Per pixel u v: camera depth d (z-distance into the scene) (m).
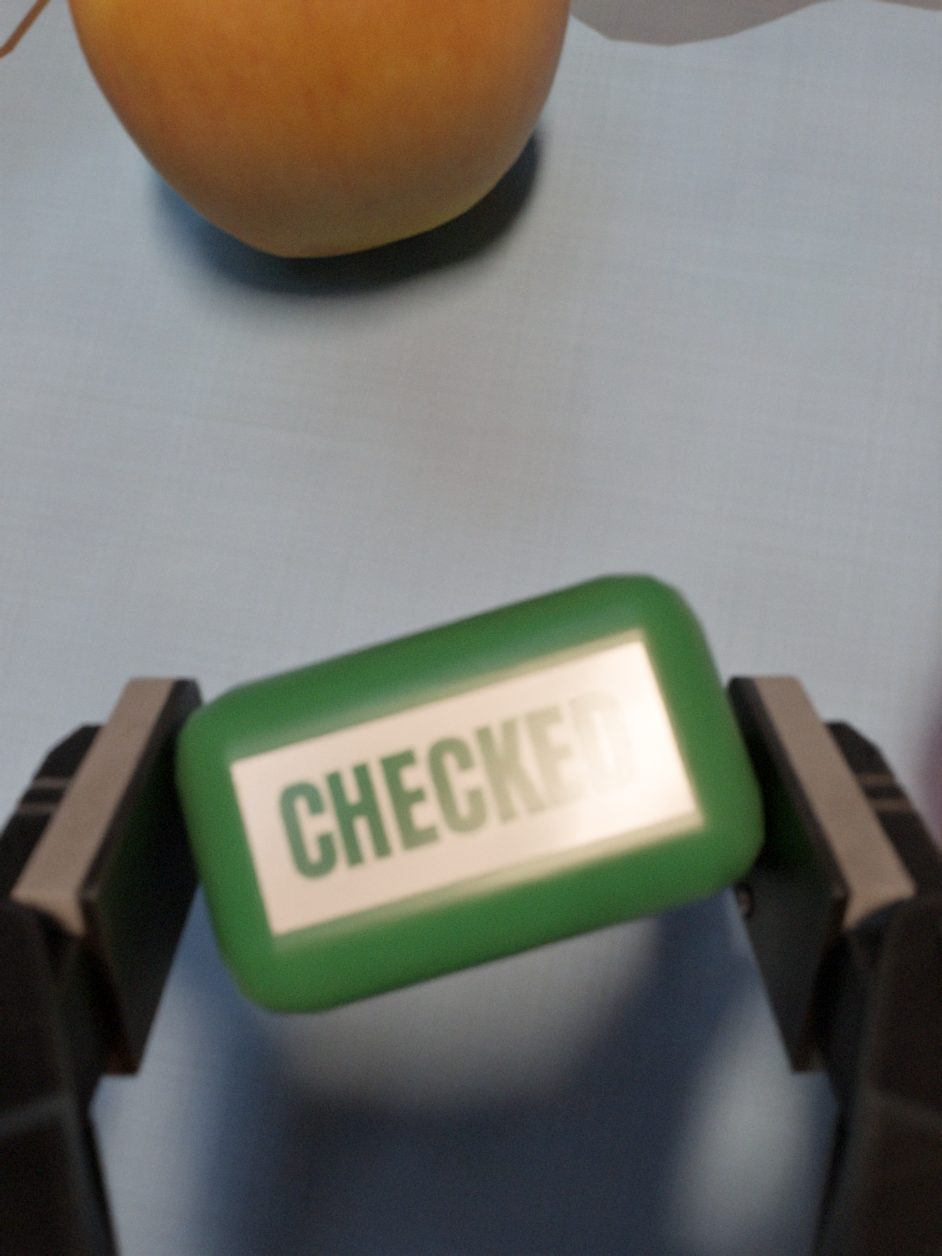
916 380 0.171
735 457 0.170
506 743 0.096
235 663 0.170
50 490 0.177
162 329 0.181
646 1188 0.153
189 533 0.174
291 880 0.096
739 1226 0.151
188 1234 0.155
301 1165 0.156
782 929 0.096
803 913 0.090
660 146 0.181
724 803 0.095
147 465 0.177
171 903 0.104
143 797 0.096
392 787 0.096
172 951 0.105
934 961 0.075
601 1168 0.153
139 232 0.184
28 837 0.095
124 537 0.175
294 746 0.098
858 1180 0.055
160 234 0.184
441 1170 0.155
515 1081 0.156
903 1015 0.071
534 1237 0.152
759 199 0.178
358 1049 0.158
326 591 0.171
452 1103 0.156
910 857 0.092
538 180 0.181
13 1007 0.071
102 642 0.172
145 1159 0.158
